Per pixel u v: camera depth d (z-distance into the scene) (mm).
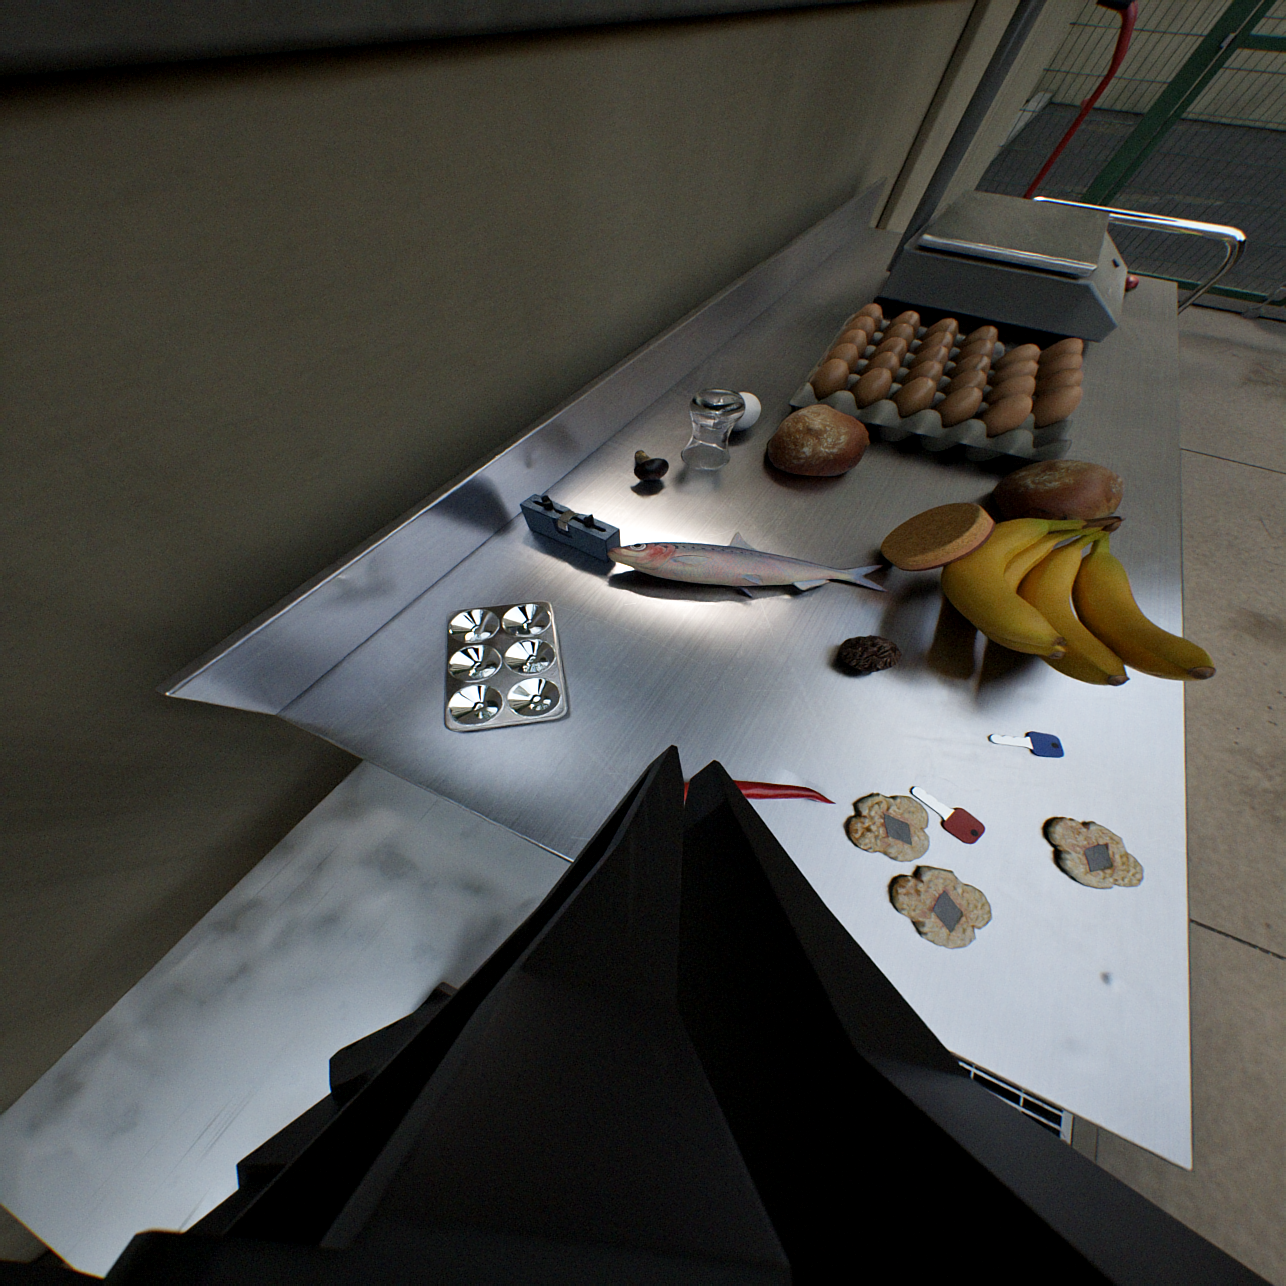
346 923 296
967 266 610
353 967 284
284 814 447
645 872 57
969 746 311
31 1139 240
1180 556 421
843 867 267
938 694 332
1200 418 2036
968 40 853
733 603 371
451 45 215
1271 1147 772
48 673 221
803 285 727
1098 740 317
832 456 431
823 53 490
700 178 432
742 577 357
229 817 384
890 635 359
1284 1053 840
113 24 135
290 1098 252
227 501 245
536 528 399
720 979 64
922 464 482
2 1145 238
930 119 956
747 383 558
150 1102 249
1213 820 1067
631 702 320
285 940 290
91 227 159
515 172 276
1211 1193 740
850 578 382
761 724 314
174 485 221
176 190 170
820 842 274
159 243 174
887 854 269
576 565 387
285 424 247
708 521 422
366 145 209
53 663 220
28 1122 243
